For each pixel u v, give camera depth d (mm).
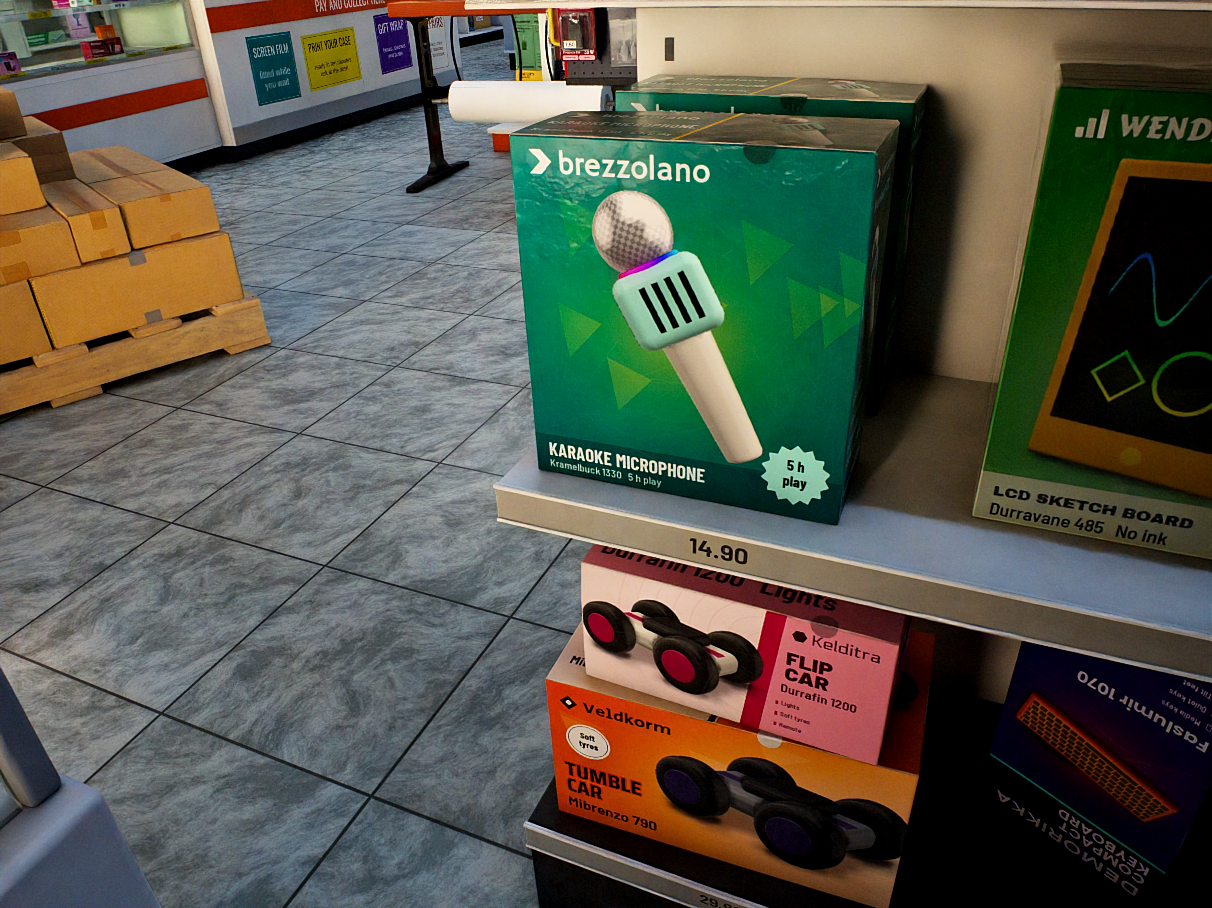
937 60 652
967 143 671
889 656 592
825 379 535
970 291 724
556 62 3780
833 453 557
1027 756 759
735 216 507
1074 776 725
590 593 689
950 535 569
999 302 719
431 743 1079
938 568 541
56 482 1649
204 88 3894
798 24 678
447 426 1779
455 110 3358
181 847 962
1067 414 527
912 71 662
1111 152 452
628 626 689
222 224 3168
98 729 1114
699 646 666
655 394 587
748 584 645
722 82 682
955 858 764
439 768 1046
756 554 579
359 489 1587
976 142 668
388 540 1449
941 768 847
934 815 802
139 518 1532
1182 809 652
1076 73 482
